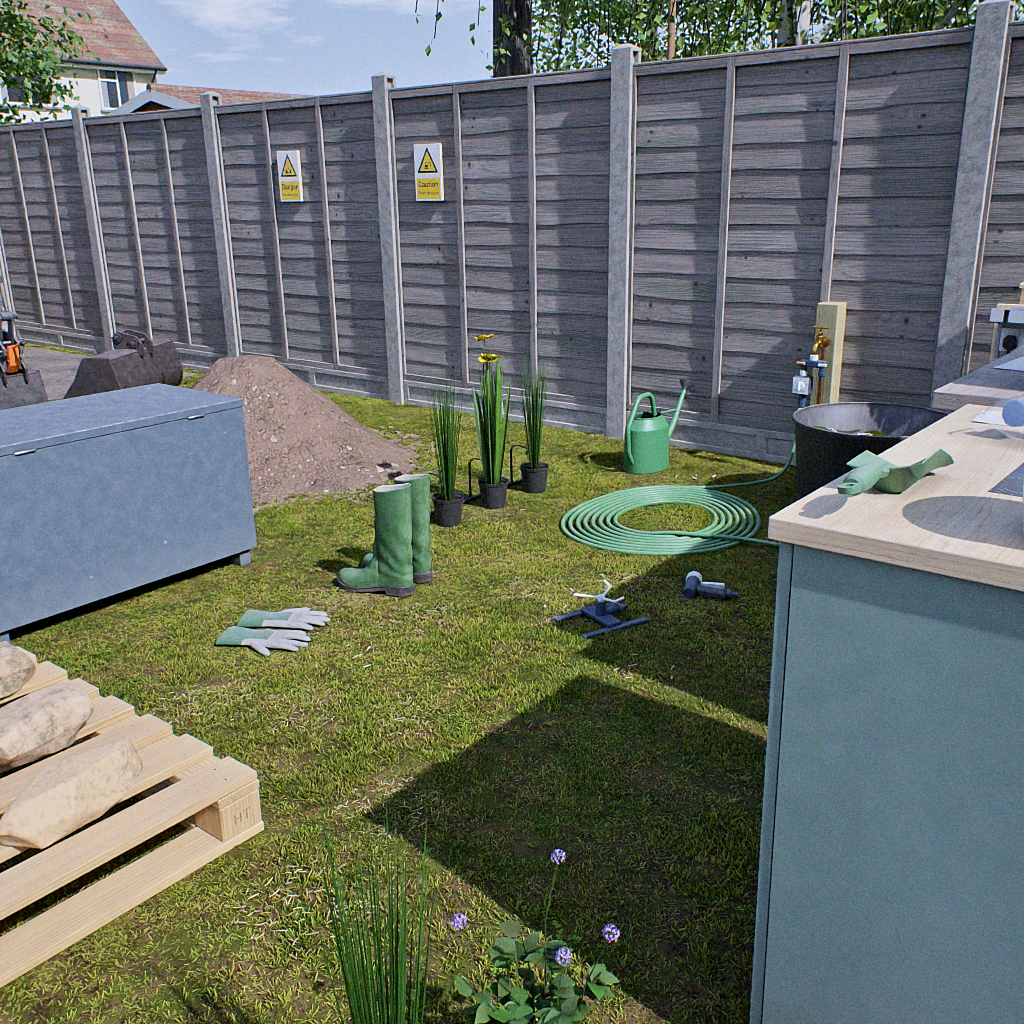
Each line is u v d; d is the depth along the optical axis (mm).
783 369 4710
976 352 4172
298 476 4532
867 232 4324
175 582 3490
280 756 2412
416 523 3373
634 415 4606
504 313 5663
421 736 2486
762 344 4744
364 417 5958
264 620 3123
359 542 3854
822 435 3814
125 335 6314
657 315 5054
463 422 5728
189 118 6957
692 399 5051
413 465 4886
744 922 1847
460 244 5713
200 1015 1666
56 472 3017
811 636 1275
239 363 4755
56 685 2266
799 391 4451
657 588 3364
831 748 1298
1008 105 3888
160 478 3291
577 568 3552
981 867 1212
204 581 3487
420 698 2664
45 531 3024
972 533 1188
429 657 2902
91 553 3151
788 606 1288
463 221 5673
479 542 3830
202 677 2812
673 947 1790
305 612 3175
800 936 1402
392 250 6017
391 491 3215
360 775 2322
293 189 6453
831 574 1237
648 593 3324
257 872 2007
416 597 3328
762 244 4623
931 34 3976
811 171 4408
